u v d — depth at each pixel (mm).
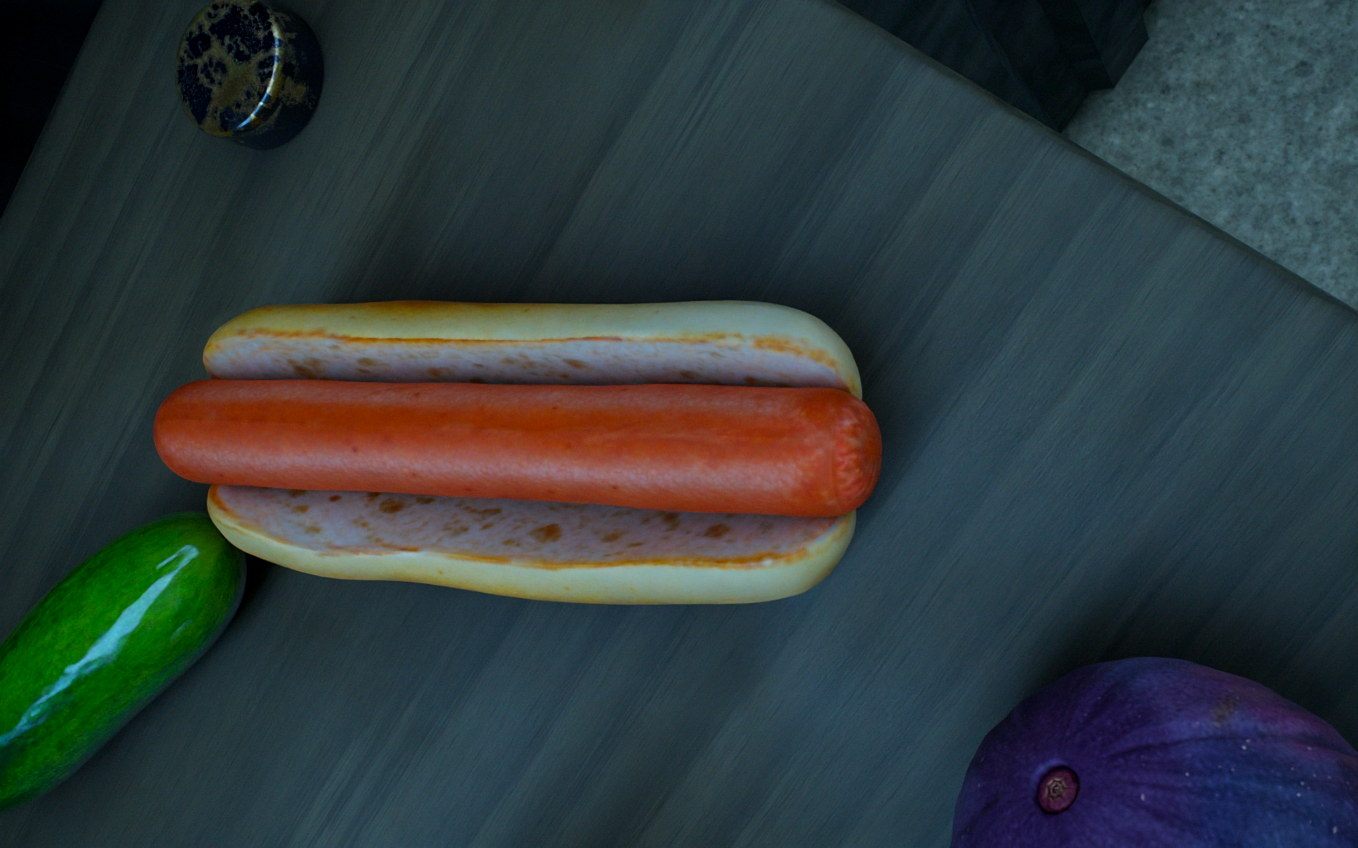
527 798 243
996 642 206
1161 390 196
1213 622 193
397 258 256
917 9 659
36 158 299
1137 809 153
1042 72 957
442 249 251
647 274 233
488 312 216
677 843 230
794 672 221
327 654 263
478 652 247
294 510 230
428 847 252
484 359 217
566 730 239
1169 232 196
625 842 234
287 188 268
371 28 259
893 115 214
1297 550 188
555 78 241
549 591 210
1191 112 1072
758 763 223
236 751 273
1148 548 197
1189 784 153
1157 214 197
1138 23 1013
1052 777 163
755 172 224
